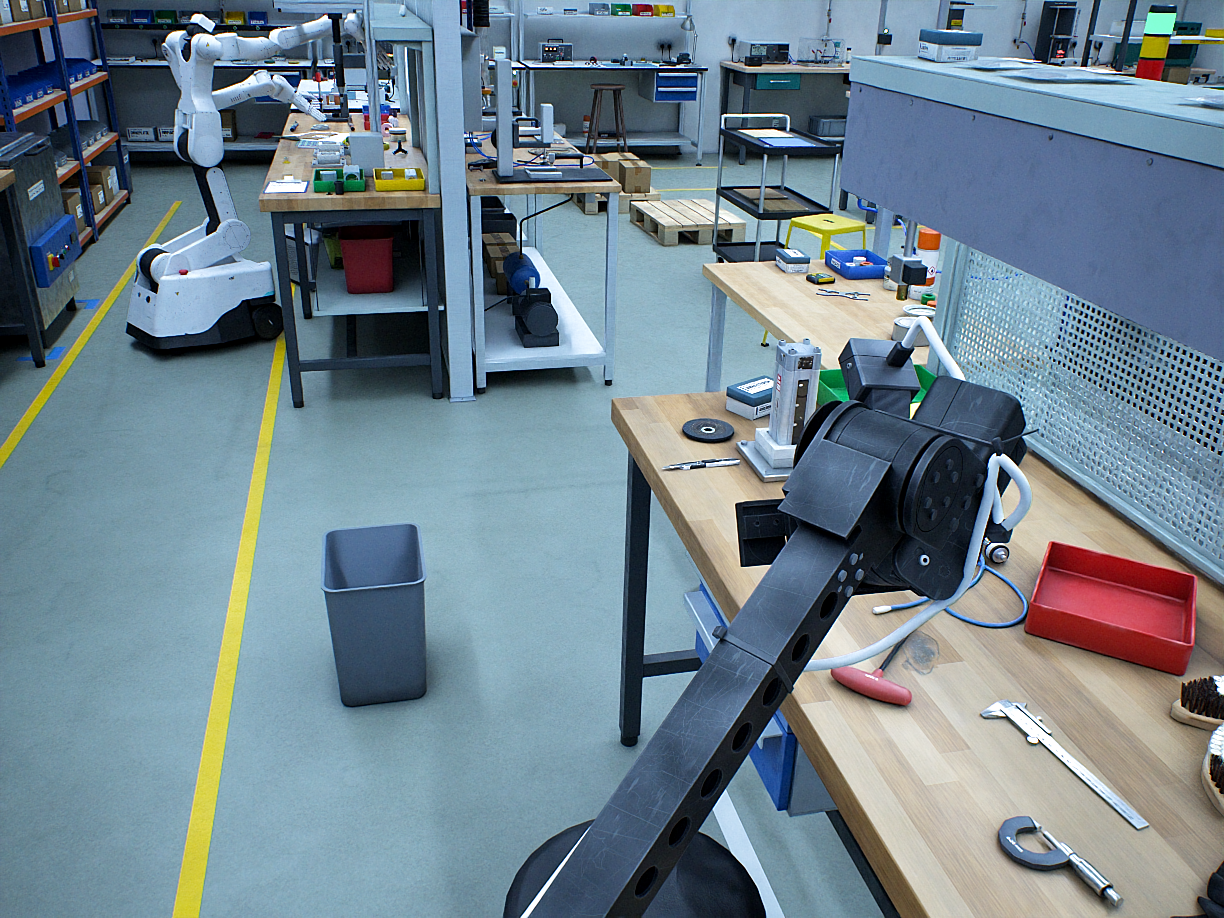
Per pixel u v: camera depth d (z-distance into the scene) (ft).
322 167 15.210
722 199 28.293
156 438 13.379
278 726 8.404
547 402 14.797
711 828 7.513
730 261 20.327
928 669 4.420
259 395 14.782
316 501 11.921
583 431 13.900
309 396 14.792
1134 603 4.896
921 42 6.338
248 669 9.069
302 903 6.831
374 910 6.794
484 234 20.058
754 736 1.693
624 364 16.294
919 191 5.827
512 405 14.665
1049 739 4.013
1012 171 4.981
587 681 9.028
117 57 28.445
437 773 7.958
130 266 20.774
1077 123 4.484
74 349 16.324
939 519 1.840
